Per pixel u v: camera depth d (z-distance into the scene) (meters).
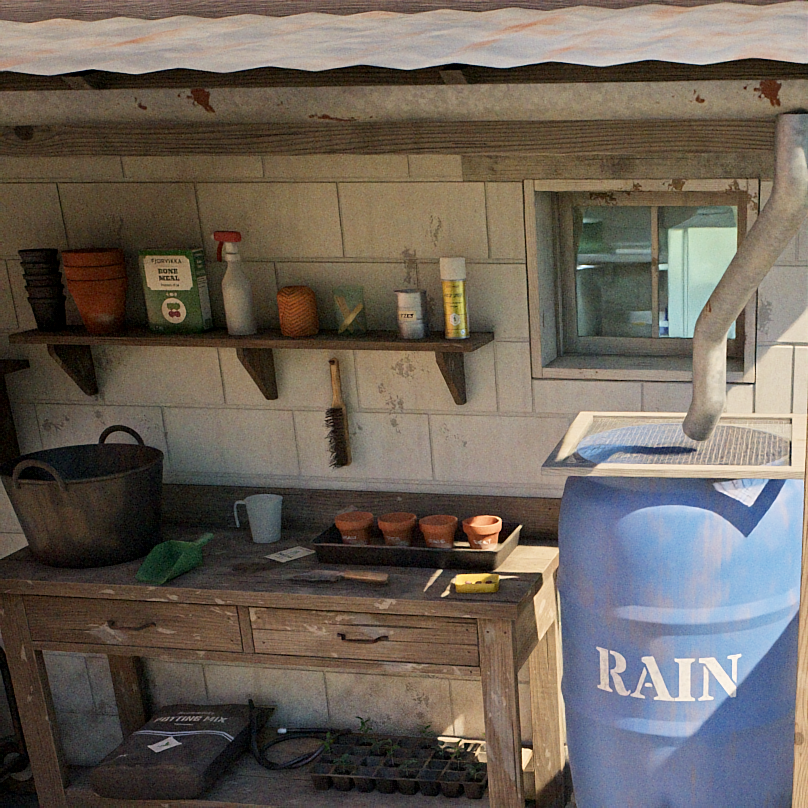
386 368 3.588
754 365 3.414
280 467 3.760
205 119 2.103
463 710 3.978
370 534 3.602
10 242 3.627
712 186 3.254
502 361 3.525
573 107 1.989
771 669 2.852
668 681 2.791
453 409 3.602
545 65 2.126
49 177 3.535
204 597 3.343
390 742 3.719
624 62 2.017
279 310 3.444
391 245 3.451
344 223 3.449
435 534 3.506
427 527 3.496
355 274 3.498
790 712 2.942
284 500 3.778
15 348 3.752
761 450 3.023
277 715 4.099
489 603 3.216
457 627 3.309
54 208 3.567
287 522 3.804
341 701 4.038
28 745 3.688
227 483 3.809
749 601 2.749
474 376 3.554
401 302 3.365
